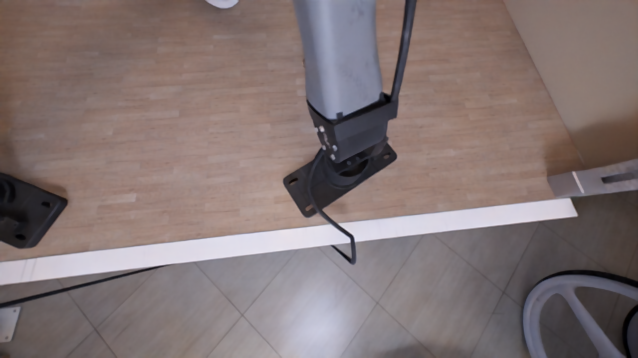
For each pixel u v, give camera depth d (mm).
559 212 324
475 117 366
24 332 857
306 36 144
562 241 1050
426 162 337
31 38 377
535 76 398
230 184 314
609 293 988
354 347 885
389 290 953
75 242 283
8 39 374
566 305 965
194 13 410
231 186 313
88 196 301
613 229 1078
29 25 385
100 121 335
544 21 383
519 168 340
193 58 379
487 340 912
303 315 911
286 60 386
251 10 419
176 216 297
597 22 318
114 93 351
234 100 357
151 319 886
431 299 950
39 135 325
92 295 903
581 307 756
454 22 431
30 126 328
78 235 285
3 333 846
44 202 289
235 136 337
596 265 1023
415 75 387
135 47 381
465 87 384
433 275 979
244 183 315
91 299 899
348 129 179
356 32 138
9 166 309
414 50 405
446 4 446
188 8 413
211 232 293
